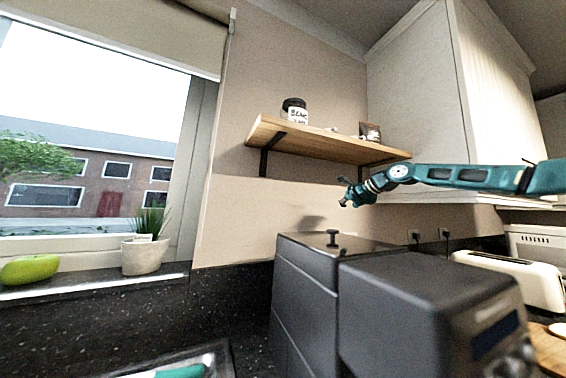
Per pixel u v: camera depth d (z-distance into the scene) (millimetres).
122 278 410
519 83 877
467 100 537
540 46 950
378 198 793
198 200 597
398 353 151
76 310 356
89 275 421
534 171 250
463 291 157
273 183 605
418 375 136
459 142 540
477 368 135
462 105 546
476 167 300
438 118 601
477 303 151
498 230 1412
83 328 356
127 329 384
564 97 1181
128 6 477
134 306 394
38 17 388
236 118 581
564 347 407
